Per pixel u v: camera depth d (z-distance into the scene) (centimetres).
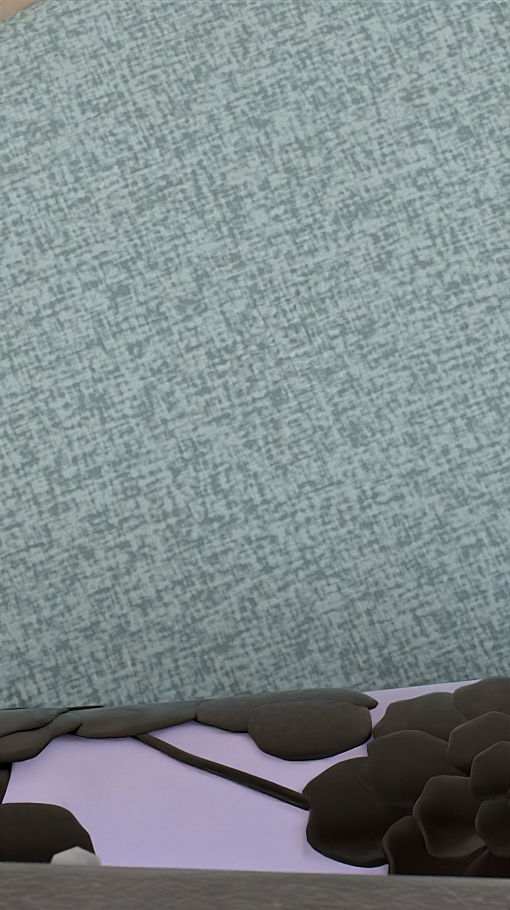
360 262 31.2
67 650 29.6
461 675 29.1
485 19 32.4
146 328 31.1
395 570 29.6
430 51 32.3
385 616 29.4
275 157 31.9
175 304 31.2
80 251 31.6
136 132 32.2
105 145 32.1
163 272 31.4
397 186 31.6
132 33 32.7
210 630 29.5
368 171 31.7
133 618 29.6
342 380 30.6
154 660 29.4
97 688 29.4
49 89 32.5
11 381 31.0
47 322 31.2
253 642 29.4
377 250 31.2
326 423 30.4
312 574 29.7
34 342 31.1
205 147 32.0
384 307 30.9
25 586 29.9
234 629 29.5
